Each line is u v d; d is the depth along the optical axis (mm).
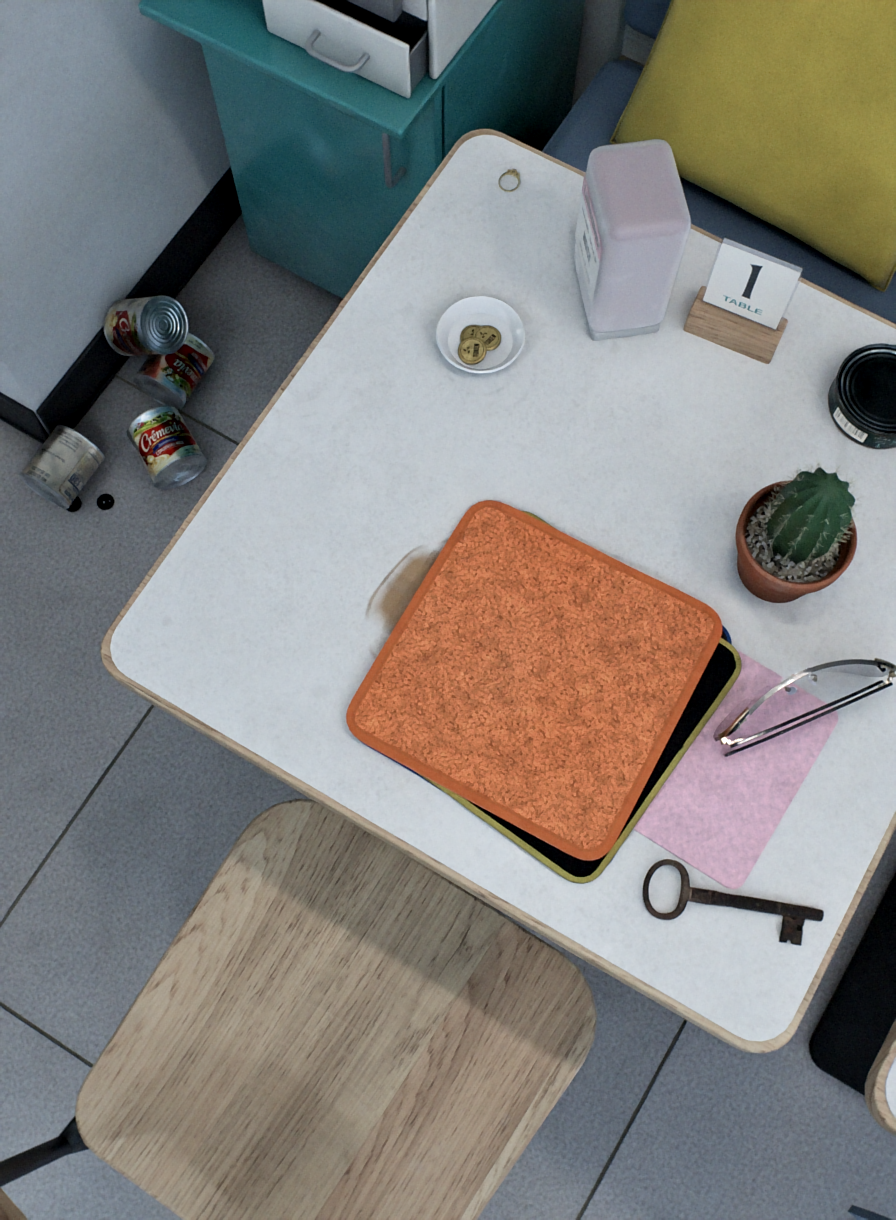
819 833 1012
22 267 1640
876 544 1089
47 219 1634
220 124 1888
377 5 1308
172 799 1769
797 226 1459
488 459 1113
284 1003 1249
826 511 931
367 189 1654
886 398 1100
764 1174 1617
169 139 1788
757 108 1381
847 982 1677
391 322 1156
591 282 1085
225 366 1980
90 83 1567
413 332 1152
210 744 1793
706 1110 1642
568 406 1129
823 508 931
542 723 1030
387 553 1086
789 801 1017
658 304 1098
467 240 1183
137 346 1850
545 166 1209
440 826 1013
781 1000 971
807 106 1355
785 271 1047
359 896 1281
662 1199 1608
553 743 1024
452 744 1025
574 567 1073
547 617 1059
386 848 1296
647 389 1135
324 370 1140
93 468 1881
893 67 1291
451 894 1282
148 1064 1230
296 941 1267
